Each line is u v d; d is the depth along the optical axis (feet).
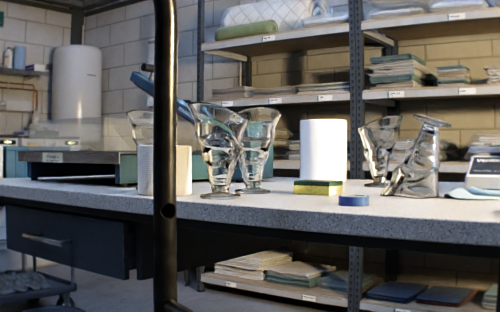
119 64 17.104
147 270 3.684
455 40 10.752
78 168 5.472
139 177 3.502
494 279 10.347
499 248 2.197
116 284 12.865
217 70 14.682
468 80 9.291
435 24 9.852
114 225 3.652
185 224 3.276
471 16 8.735
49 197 3.960
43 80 16.947
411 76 9.483
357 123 10.049
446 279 10.971
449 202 2.957
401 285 10.598
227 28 12.083
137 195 3.484
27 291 9.736
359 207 2.763
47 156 4.708
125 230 3.615
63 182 4.786
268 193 3.708
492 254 2.215
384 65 9.823
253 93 11.836
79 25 18.033
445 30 10.311
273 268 11.663
